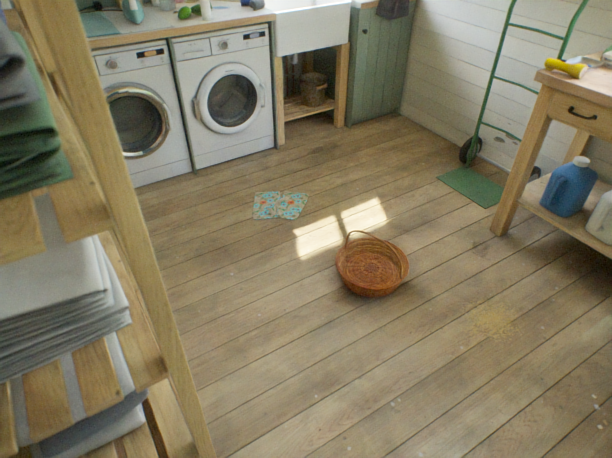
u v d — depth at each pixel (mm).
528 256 2288
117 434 980
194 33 2445
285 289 2102
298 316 1976
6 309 689
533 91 2368
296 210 2578
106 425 939
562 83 1803
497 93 2774
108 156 486
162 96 2509
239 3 2694
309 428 1582
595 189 2330
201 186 2779
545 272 2198
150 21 2353
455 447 1534
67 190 580
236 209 2593
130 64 2321
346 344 1861
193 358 1806
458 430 1580
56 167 585
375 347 1850
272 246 2340
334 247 2336
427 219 2526
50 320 732
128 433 1010
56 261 774
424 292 2091
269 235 2410
